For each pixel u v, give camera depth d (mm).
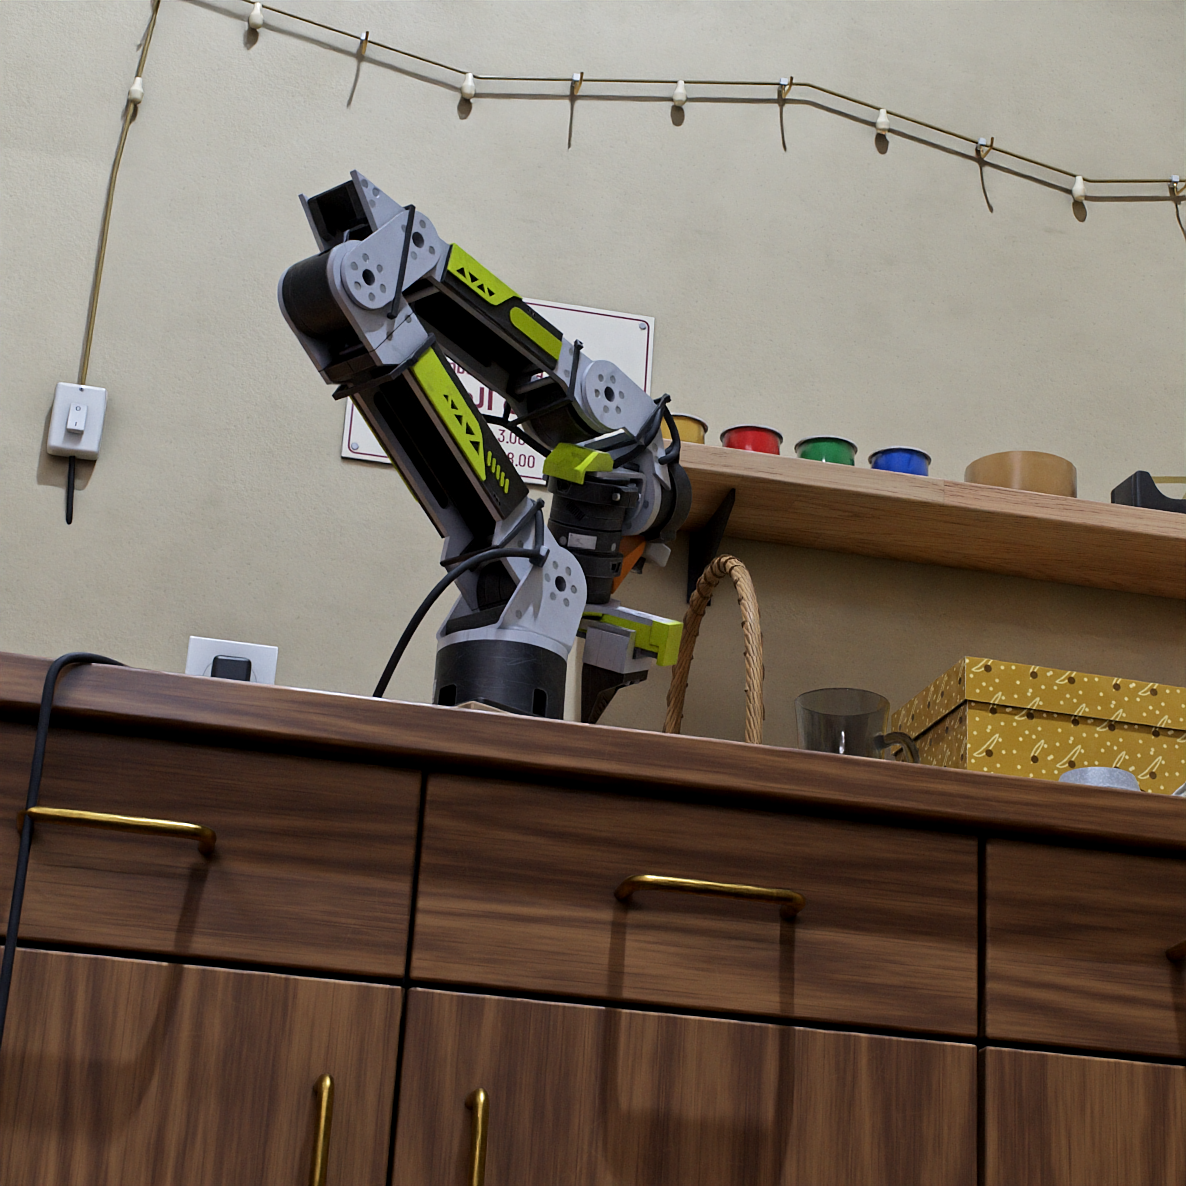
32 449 2288
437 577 2330
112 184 2385
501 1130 1489
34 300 2340
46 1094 1440
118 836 1501
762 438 2328
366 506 2340
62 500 2277
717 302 2499
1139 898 1632
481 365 1833
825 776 1593
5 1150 1424
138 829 1466
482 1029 1508
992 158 2633
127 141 2420
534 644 1708
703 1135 1515
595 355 2443
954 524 2343
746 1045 1540
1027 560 2417
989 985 1589
